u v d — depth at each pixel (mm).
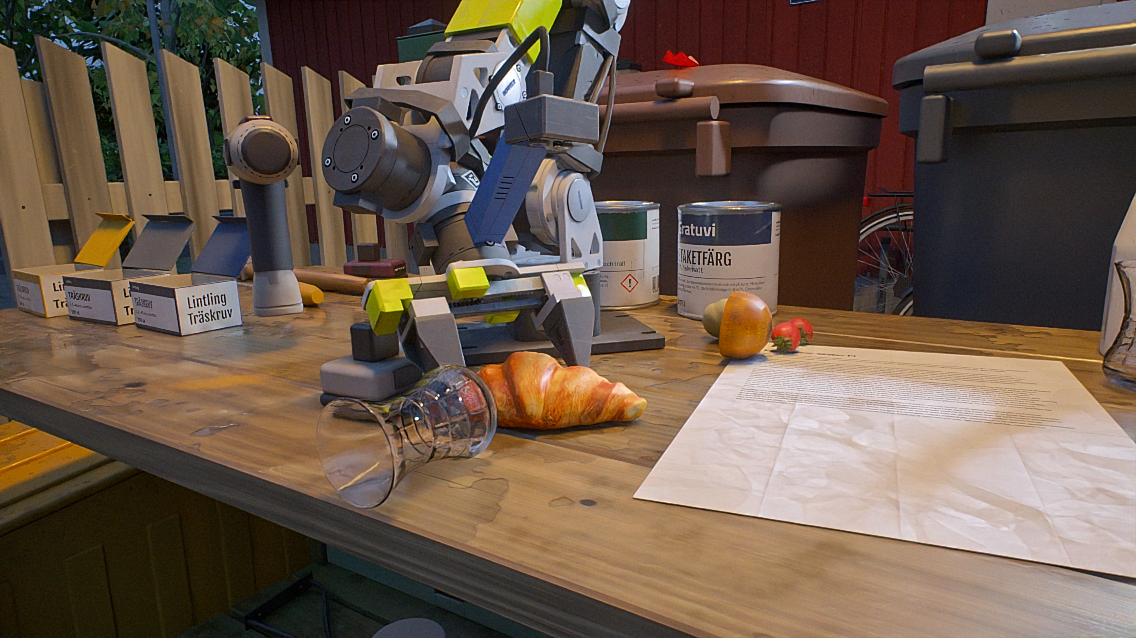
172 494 1181
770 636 254
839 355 605
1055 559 297
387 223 2096
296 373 599
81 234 1463
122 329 790
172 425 484
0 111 1343
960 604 270
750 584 285
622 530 328
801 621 262
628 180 1060
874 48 3452
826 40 3572
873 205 3590
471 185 526
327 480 390
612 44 660
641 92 986
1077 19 744
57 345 723
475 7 573
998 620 261
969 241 838
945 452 404
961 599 273
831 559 301
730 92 928
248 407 516
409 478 390
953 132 821
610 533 326
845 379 540
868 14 3441
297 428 471
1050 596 275
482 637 1075
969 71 736
